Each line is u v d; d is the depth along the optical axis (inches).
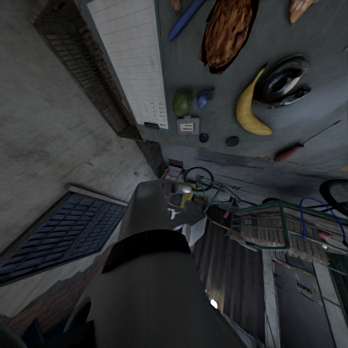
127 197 55.89
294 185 45.66
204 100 8.56
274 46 6.22
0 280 21.48
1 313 23.63
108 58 11.07
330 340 82.82
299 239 29.06
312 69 6.32
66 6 13.42
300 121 8.61
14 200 20.49
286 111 8.46
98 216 40.41
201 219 3.45
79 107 25.54
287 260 132.18
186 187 5.86
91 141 30.47
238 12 4.61
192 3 6.00
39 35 15.90
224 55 5.88
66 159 26.24
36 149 21.15
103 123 32.15
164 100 12.27
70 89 23.13
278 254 137.88
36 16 13.76
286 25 5.54
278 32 5.80
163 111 13.68
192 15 6.44
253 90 7.84
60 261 31.88
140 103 14.22
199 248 103.92
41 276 28.92
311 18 5.13
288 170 40.48
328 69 6.09
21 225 22.40
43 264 27.86
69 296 39.84
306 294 104.90
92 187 35.16
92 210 37.58
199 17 6.50
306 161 11.18
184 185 5.84
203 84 9.36
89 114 27.95
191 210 4.10
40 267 27.43
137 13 7.40
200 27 6.80
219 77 8.48
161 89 11.31
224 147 14.48
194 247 105.40
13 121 17.82
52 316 35.59
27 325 29.32
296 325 104.93
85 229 36.73
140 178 62.50
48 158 23.17
